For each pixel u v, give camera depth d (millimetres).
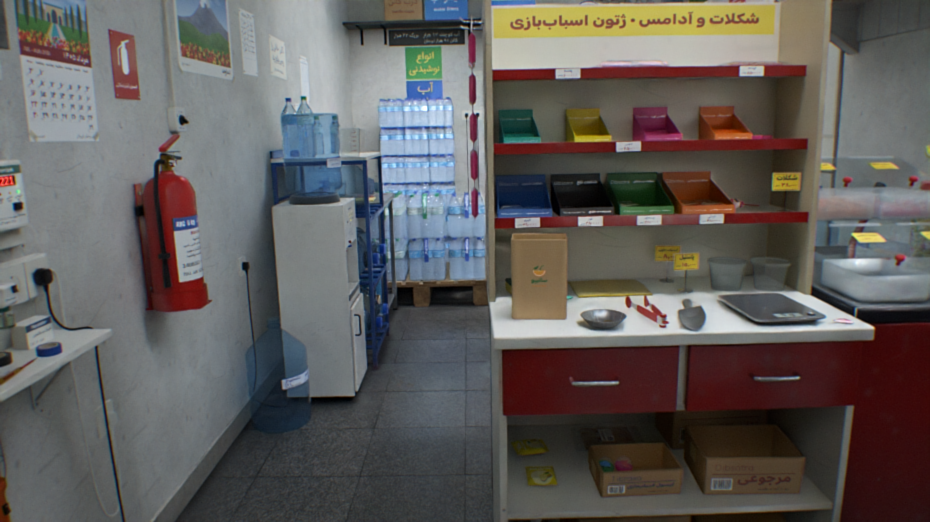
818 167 1595
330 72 4942
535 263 1483
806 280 1651
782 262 1777
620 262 1881
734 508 1514
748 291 1710
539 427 1955
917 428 1546
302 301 3026
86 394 1704
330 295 3020
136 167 2000
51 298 1568
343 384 3105
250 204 3067
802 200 1660
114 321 1855
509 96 1792
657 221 1634
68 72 1647
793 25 1676
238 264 2879
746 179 1832
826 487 1538
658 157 1822
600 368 1418
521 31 1758
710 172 1813
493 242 1637
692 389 1426
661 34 1757
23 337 1387
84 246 1714
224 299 2713
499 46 1766
